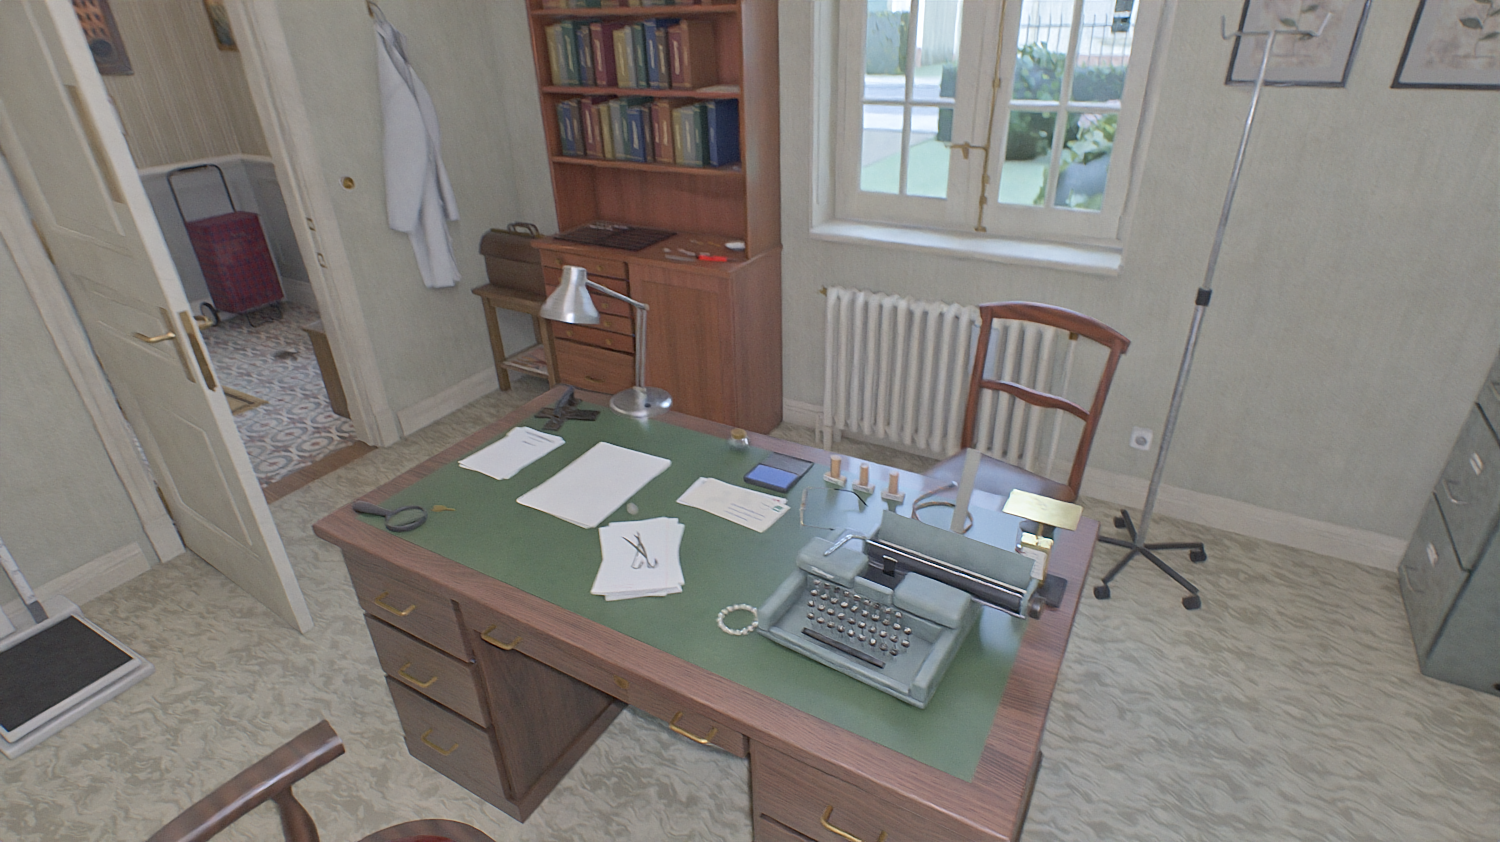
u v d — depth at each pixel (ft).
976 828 3.348
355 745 6.801
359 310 10.669
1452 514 7.214
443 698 5.762
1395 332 7.658
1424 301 7.441
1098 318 9.015
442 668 5.547
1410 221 7.240
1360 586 8.325
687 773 6.475
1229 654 7.508
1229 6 7.235
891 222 10.536
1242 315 8.262
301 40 9.333
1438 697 6.994
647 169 10.139
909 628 4.122
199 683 7.481
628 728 6.896
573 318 5.721
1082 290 8.972
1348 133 7.195
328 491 10.468
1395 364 7.770
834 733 3.785
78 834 6.113
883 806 3.714
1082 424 9.651
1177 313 8.571
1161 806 6.113
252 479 7.206
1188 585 8.013
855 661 4.102
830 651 4.121
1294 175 7.530
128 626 8.211
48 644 7.654
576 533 5.283
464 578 4.892
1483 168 6.838
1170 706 6.973
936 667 3.890
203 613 8.365
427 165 10.686
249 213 15.817
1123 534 9.227
